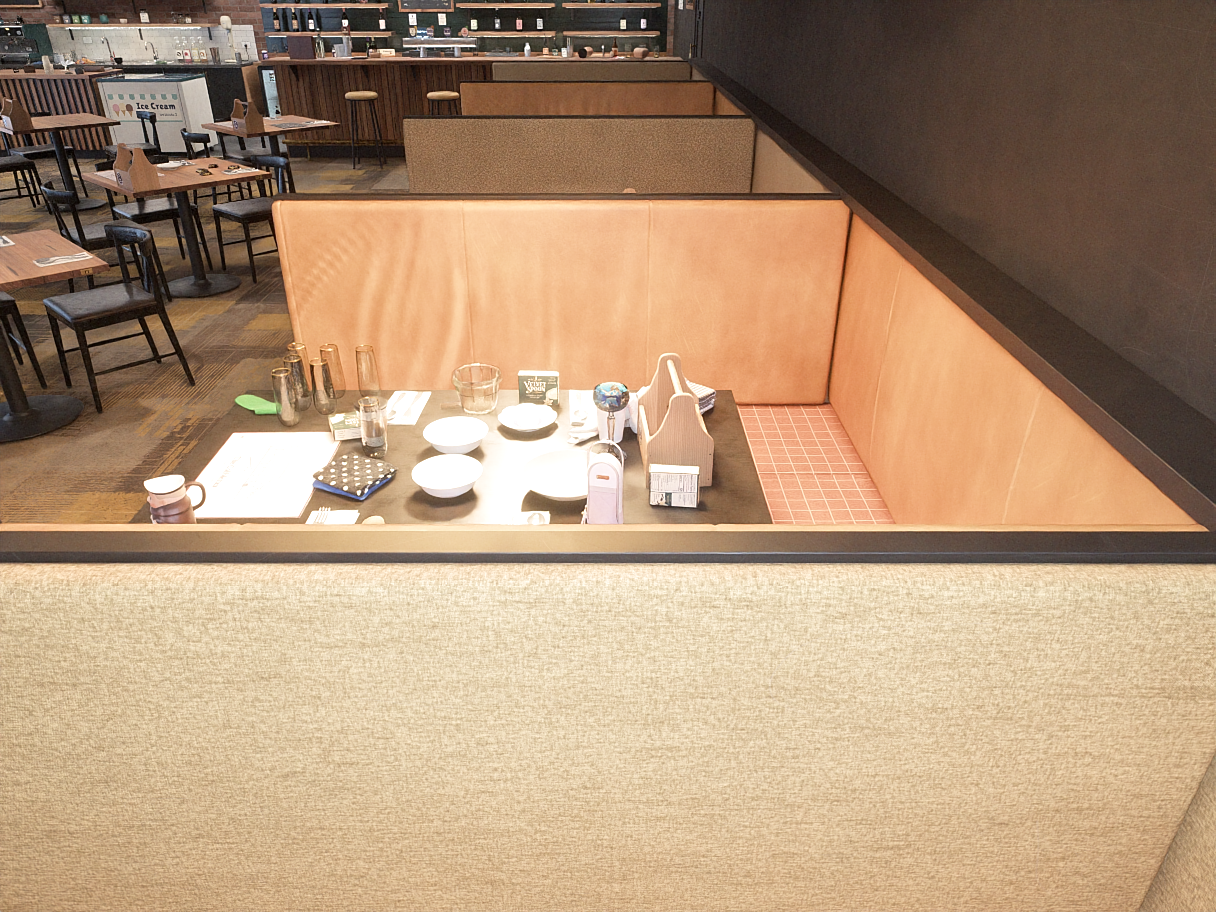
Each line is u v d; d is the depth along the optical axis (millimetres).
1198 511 1103
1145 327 1445
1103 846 1183
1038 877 1215
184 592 996
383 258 2838
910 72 2568
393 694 1055
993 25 2015
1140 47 1459
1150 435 1240
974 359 1863
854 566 1018
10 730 1084
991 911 1255
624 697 1056
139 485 3495
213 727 1080
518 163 4631
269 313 5354
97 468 3620
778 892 1232
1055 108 1736
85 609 1001
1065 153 1698
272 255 6526
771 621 1008
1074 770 1111
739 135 4564
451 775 1118
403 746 1094
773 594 995
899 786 1124
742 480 2036
